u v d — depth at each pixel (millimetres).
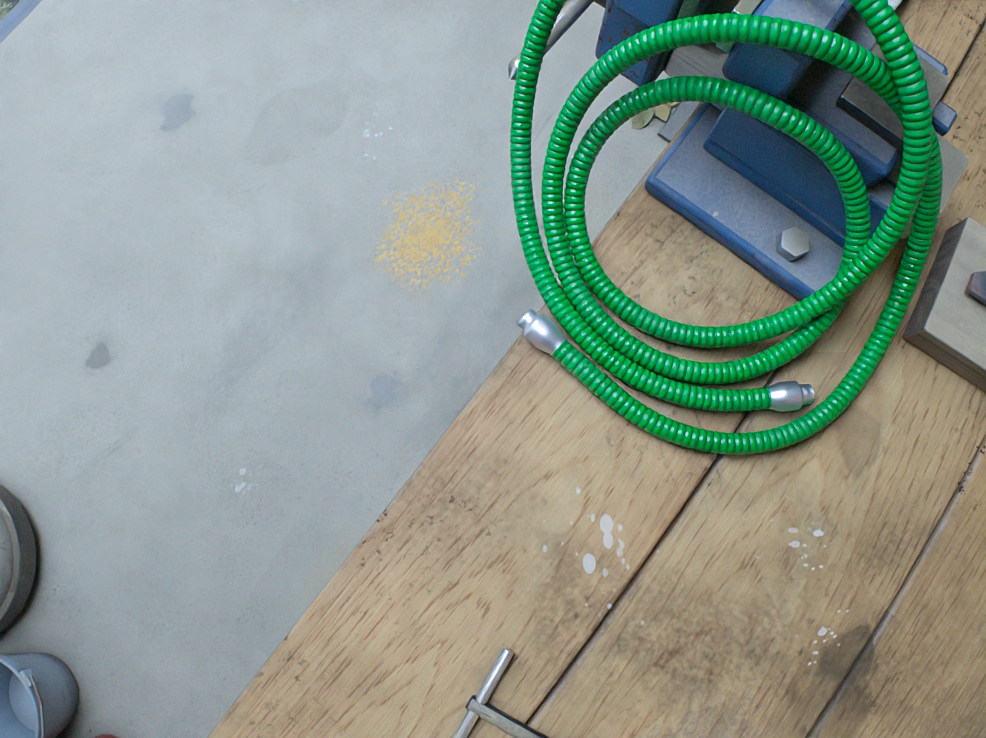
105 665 1149
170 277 1288
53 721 1029
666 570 333
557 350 342
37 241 1307
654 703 321
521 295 1275
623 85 1361
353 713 321
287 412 1236
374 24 1394
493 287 1279
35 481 1213
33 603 1170
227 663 1151
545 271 352
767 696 321
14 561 1103
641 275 363
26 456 1223
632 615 329
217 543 1191
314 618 330
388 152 1334
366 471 1215
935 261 360
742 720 319
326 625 329
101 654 1153
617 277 363
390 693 323
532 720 322
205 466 1218
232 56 1383
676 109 1339
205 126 1351
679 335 344
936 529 338
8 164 1342
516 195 354
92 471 1217
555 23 337
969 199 372
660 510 339
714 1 326
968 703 317
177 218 1312
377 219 1307
